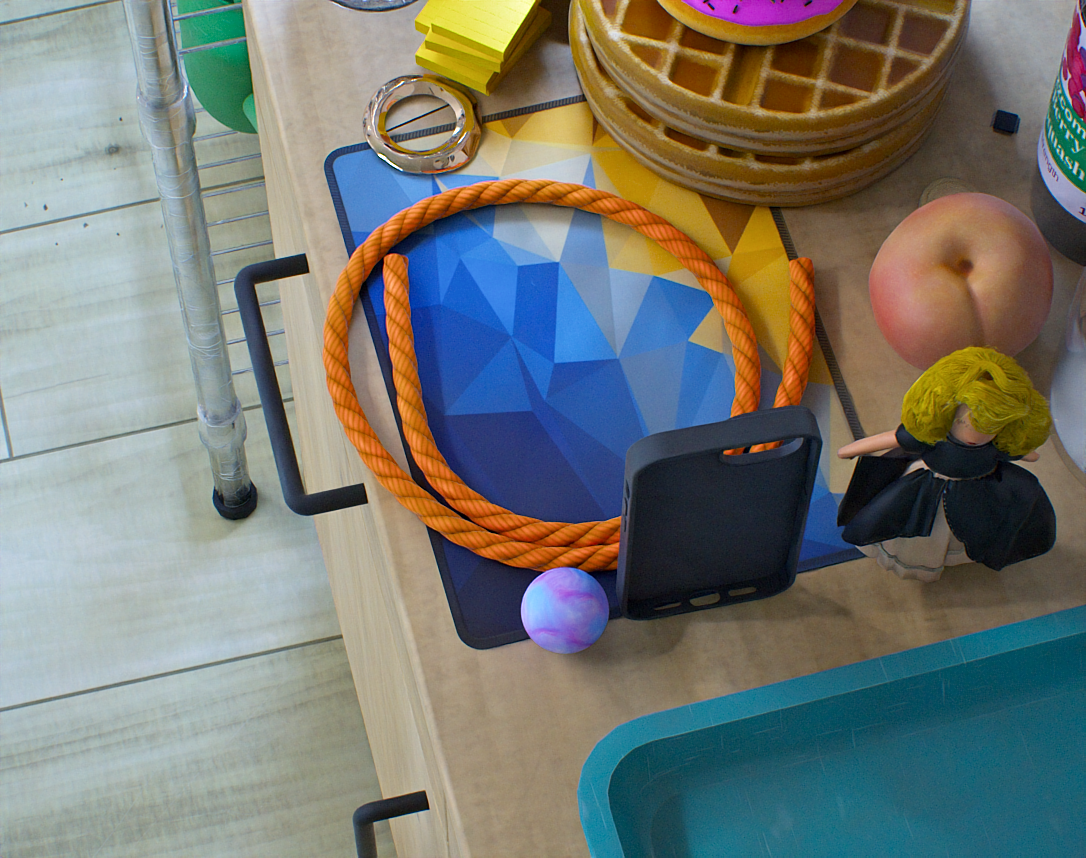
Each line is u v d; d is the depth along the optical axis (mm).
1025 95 1390
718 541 1230
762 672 1255
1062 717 1242
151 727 2057
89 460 2151
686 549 1230
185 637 2088
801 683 1220
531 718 1245
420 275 1341
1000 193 1365
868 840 1217
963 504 1218
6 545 2120
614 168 1368
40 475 2145
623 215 1346
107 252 2231
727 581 1268
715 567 1252
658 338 1327
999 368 1161
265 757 2047
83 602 2100
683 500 1188
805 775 1230
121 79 2303
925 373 1185
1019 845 1216
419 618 1266
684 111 1300
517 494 1292
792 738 1228
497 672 1254
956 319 1261
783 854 1214
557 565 1266
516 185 1351
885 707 1230
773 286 1340
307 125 1379
